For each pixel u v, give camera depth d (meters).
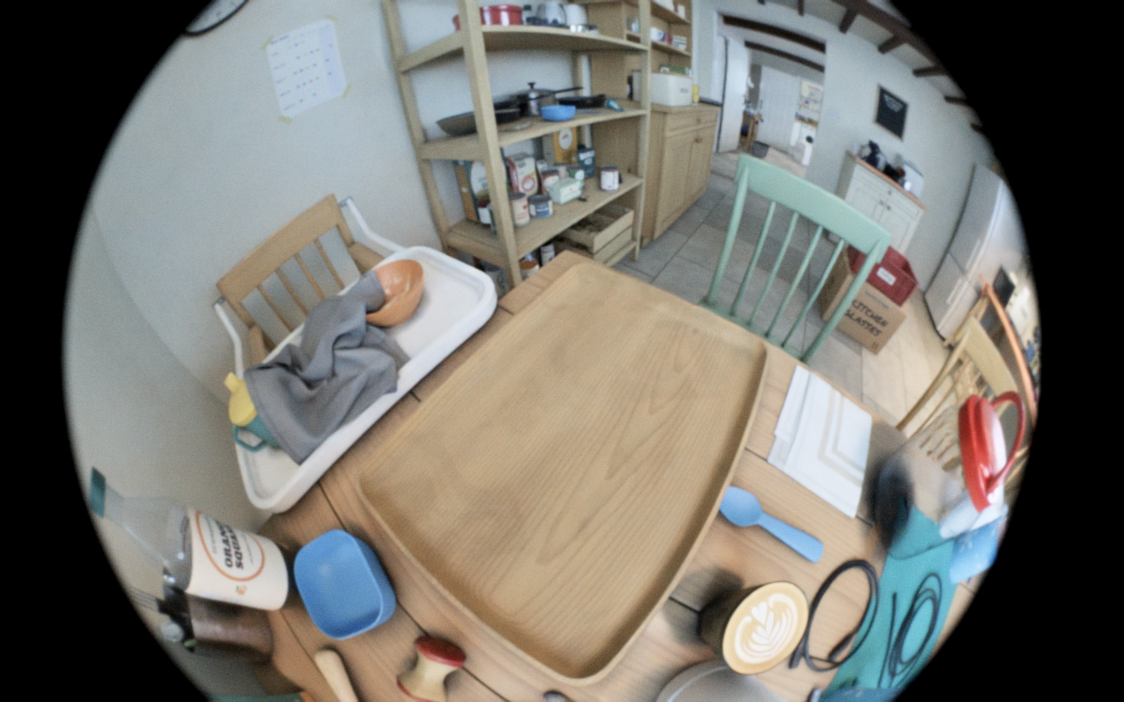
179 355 0.412
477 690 0.141
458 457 0.286
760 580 0.181
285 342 0.379
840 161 1.618
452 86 0.758
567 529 0.237
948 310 0.927
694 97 1.469
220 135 0.280
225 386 0.595
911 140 0.738
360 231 0.830
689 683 0.119
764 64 3.197
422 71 0.643
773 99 3.641
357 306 0.343
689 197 1.899
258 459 0.266
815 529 0.196
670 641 0.163
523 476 0.271
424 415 0.305
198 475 0.303
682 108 1.113
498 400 0.325
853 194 1.445
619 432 0.292
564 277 0.420
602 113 0.899
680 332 0.366
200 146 0.240
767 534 0.208
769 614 0.114
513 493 0.261
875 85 0.688
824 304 1.345
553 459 0.280
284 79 0.335
